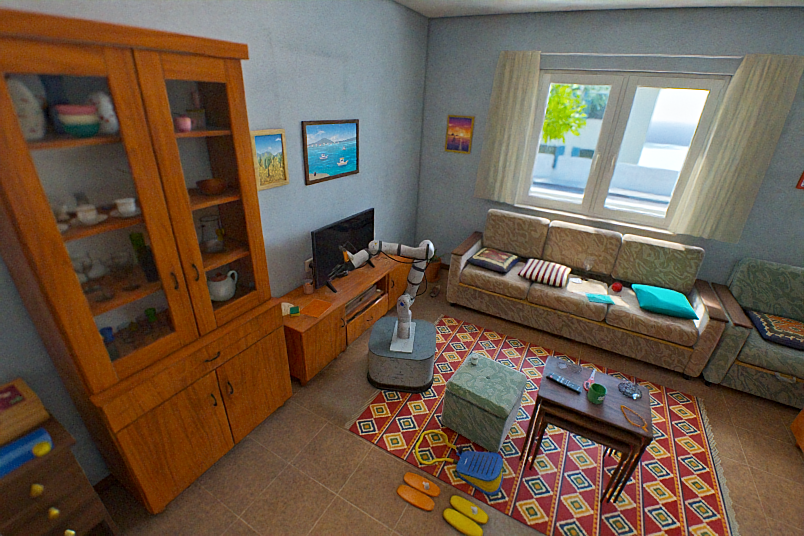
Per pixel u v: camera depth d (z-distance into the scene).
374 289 2.986
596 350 2.913
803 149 2.364
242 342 1.740
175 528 1.566
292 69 2.083
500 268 3.113
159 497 1.521
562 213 3.317
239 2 1.697
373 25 2.622
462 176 3.691
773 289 2.589
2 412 1.113
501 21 3.006
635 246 2.975
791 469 1.943
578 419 1.671
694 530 1.637
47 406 1.404
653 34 2.550
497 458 1.838
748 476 1.903
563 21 2.793
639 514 1.706
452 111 3.498
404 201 3.783
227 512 1.646
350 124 2.669
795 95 2.290
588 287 2.999
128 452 1.349
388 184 3.402
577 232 3.172
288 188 2.296
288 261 2.465
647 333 2.614
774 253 2.650
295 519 1.637
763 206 2.586
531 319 3.055
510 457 1.981
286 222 2.356
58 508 1.161
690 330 2.477
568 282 3.078
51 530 1.154
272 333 1.914
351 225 2.656
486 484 1.770
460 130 3.513
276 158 2.139
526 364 2.714
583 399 1.716
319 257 2.416
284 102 2.094
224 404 1.739
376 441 2.042
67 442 1.138
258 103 1.942
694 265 2.802
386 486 1.806
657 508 1.734
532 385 2.510
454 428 2.096
